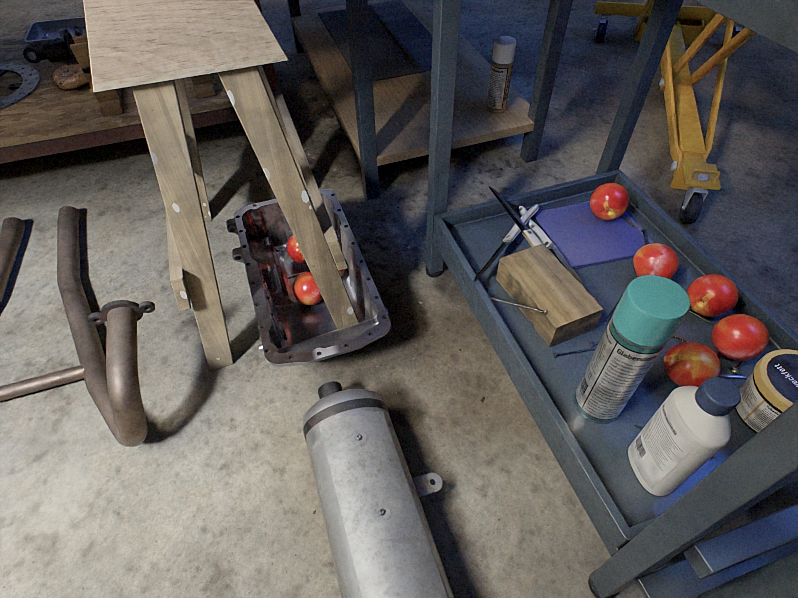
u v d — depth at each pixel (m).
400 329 1.013
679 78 1.448
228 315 1.049
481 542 0.755
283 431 0.878
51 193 1.328
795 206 1.215
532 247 0.864
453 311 1.039
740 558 0.510
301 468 0.835
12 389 0.908
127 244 1.196
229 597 0.719
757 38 1.776
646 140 1.410
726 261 1.108
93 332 0.989
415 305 1.052
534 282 0.813
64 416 0.910
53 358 0.992
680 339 0.794
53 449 0.870
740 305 0.832
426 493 0.757
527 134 1.310
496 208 0.989
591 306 0.778
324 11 1.750
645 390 0.744
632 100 0.918
